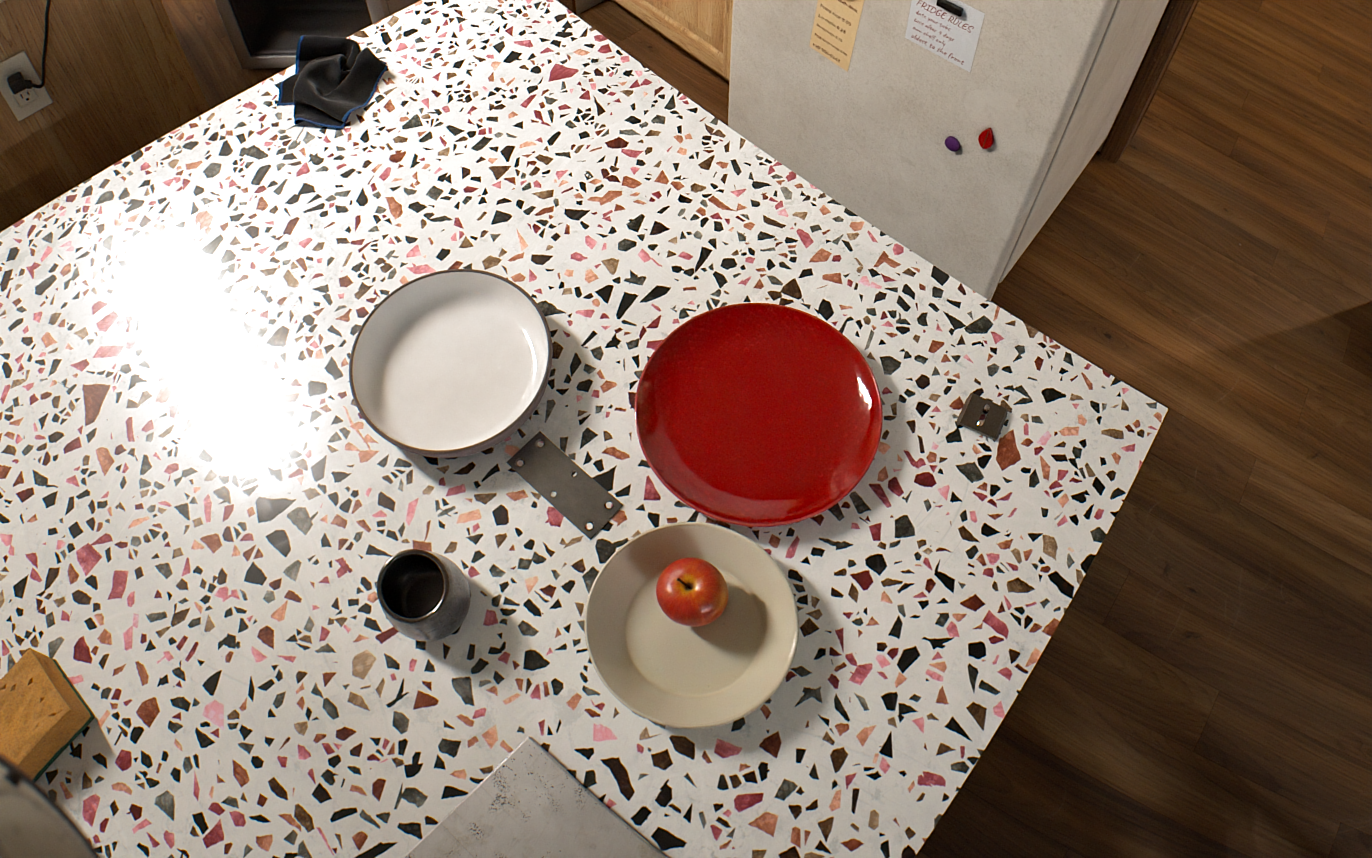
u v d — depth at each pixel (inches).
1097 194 85.29
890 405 34.37
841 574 27.88
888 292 39.27
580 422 30.59
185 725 16.00
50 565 17.71
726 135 45.48
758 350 34.89
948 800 21.46
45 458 20.68
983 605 27.72
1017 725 43.36
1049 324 71.13
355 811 16.29
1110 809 39.03
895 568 28.45
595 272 36.62
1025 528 30.63
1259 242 83.40
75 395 23.31
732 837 19.27
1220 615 51.02
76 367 24.23
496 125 42.29
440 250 35.31
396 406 28.37
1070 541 30.40
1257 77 107.79
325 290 31.82
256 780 15.69
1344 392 69.04
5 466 19.49
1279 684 46.68
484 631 22.89
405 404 28.56
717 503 28.61
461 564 24.59
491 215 37.66
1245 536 56.56
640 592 25.53
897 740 23.03
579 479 28.57
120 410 23.81
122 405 24.01
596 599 24.04
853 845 19.74
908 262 40.97
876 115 63.54
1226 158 93.44
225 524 22.34
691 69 88.83
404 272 33.83
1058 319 71.73
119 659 16.56
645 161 42.74
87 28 37.05
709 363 33.83
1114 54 59.79
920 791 21.62
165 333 27.29
